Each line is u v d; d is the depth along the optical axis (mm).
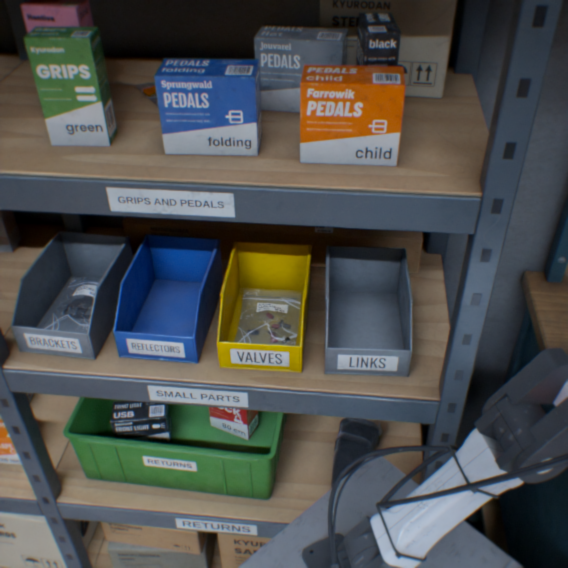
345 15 993
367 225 862
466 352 985
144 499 1383
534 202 1326
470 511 782
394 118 837
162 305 1244
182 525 1379
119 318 1122
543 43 695
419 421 1094
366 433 1428
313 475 1426
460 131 958
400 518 805
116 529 1573
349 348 1068
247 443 1488
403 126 973
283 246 1213
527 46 699
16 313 1127
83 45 842
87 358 1138
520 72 717
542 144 1247
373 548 829
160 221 1323
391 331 1183
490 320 1532
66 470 1441
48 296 1233
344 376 1103
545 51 700
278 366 1105
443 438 1114
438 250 1365
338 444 1424
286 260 1233
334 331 1184
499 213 829
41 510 1405
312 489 1398
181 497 1386
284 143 933
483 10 1062
